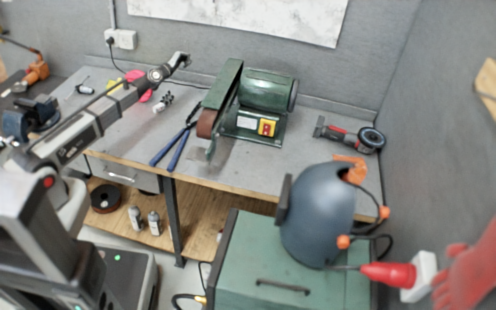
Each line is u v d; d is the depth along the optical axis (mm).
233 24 1339
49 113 1238
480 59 649
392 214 1038
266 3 1246
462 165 666
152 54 1549
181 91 1535
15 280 730
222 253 889
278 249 922
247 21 1317
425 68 993
